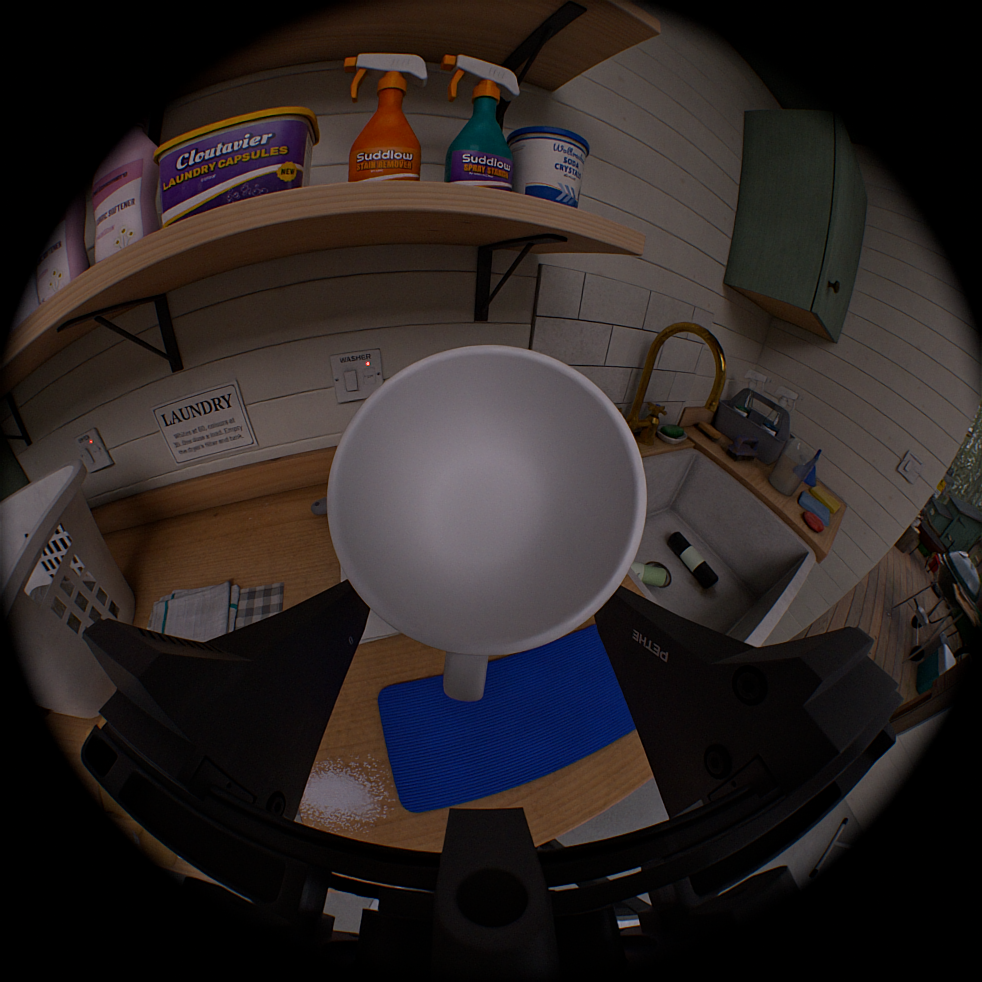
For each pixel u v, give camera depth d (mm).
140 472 332
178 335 265
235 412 384
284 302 330
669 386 749
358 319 398
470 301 449
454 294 432
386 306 403
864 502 550
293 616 59
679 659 52
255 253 205
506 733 239
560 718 253
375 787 181
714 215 442
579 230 215
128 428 280
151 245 80
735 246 498
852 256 299
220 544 378
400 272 378
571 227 211
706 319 639
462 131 181
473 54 129
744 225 441
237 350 335
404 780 190
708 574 652
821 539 481
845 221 212
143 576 283
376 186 142
